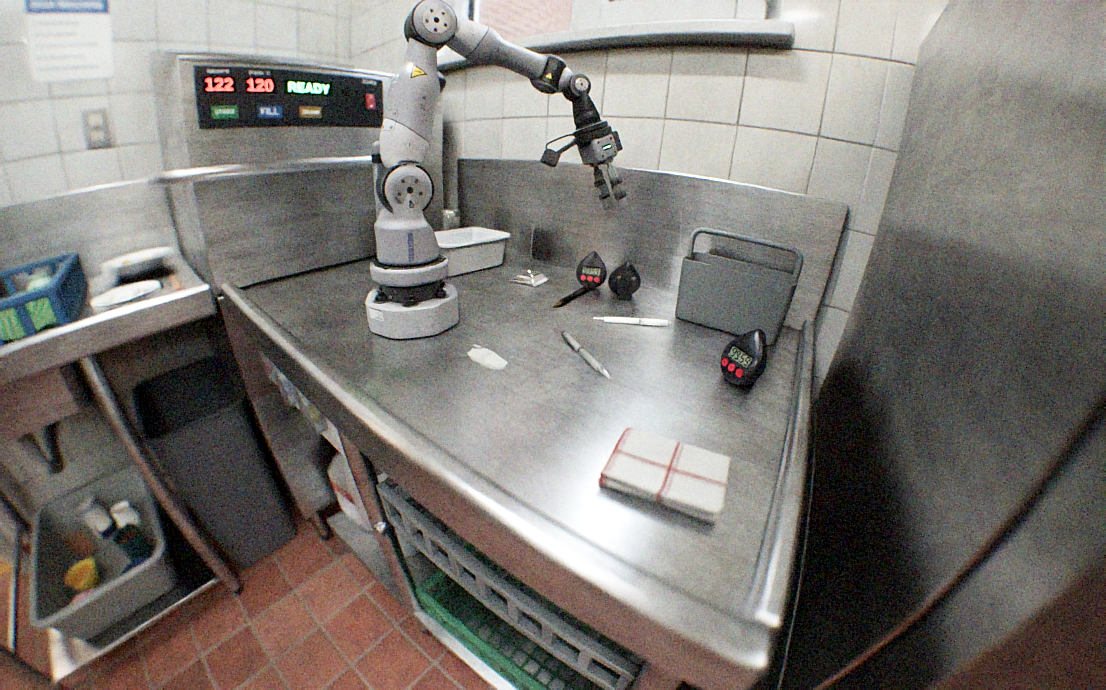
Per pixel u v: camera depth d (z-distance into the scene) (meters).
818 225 0.614
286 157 0.658
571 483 0.315
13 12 0.321
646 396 0.447
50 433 0.568
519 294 0.736
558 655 0.446
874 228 0.577
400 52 1.030
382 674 0.741
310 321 0.554
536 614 0.428
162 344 0.951
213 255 0.597
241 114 0.544
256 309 0.510
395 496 0.570
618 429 0.387
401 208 0.472
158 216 0.830
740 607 0.218
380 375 0.435
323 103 0.671
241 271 0.657
